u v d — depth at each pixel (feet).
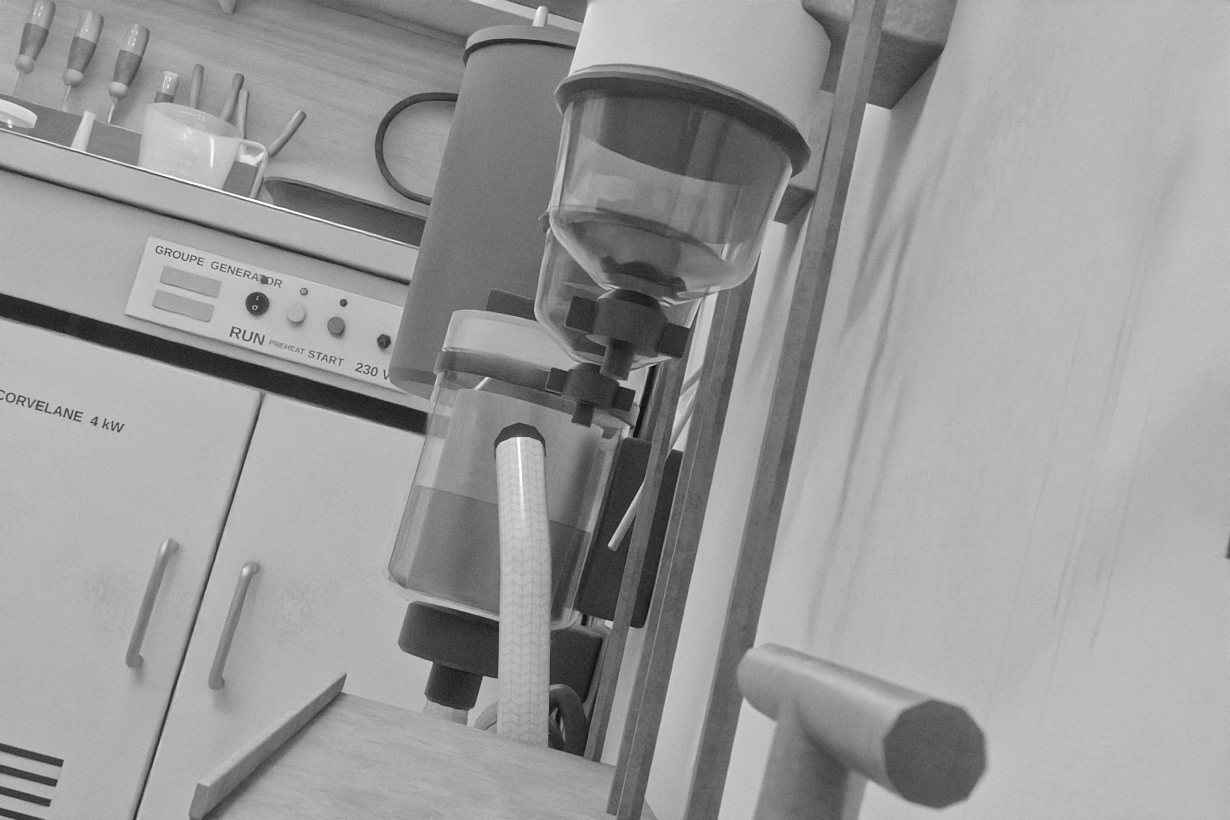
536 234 4.045
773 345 2.256
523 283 4.033
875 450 1.411
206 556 4.983
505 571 2.571
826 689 0.524
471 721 4.992
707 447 1.913
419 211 6.691
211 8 6.714
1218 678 0.653
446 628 2.857
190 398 5.031
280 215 5.031
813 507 1.623
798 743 0.549
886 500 1.316
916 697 0.444
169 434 5.014
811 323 1.405
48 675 4.906
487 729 3.286
